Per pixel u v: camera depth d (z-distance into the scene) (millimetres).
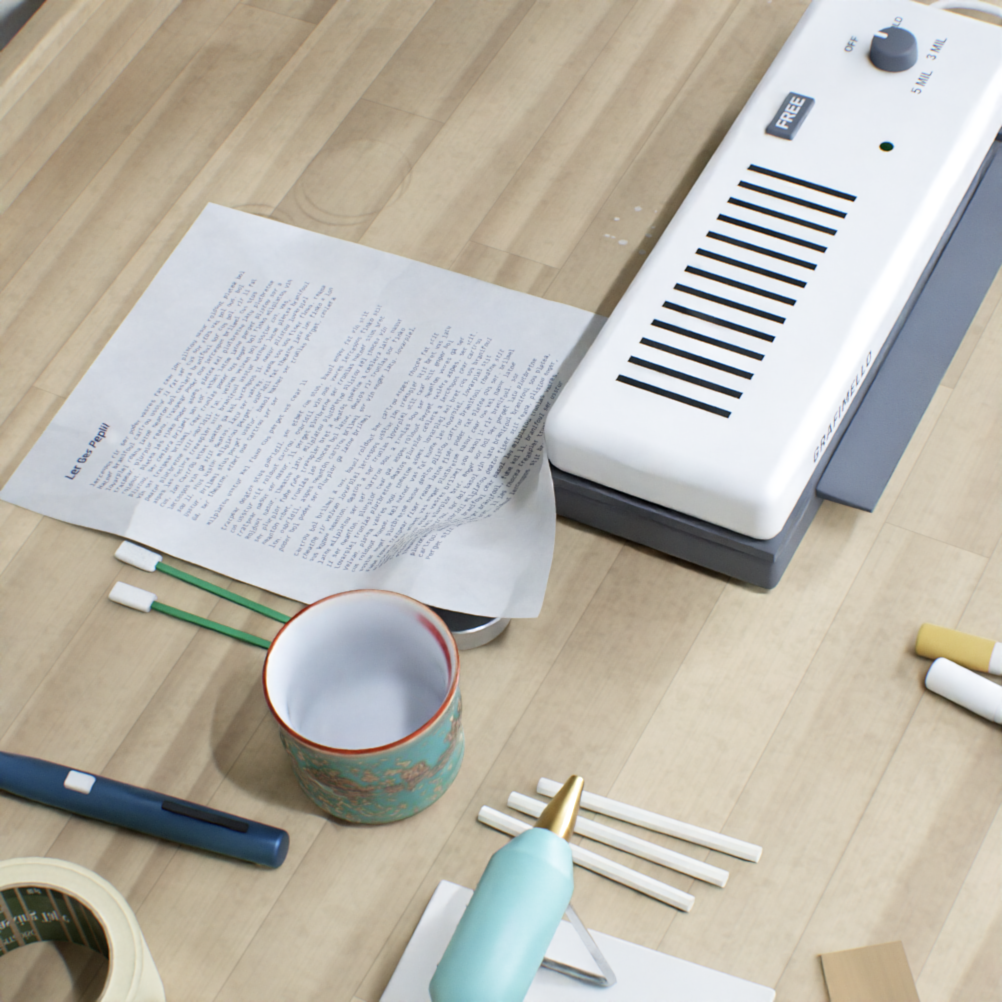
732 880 1099
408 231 1346
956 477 1221
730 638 1176
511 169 1368
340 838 1127
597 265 1321
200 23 1460
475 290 1316
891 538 1203
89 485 1258
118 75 1439
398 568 1182
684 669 1167
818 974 1068
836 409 1175
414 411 1271
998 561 1190
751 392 1169
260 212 1363
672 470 1150
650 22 1431
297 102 1413
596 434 1163
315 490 1245
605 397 1173
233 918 1106
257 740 1161
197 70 1436
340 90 1416
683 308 1202
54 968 1096
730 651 1171
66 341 1318
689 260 1221
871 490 1184
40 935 1100
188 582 1216
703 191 1248
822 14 1319
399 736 1147
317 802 1127
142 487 1252
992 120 1277
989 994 1056
